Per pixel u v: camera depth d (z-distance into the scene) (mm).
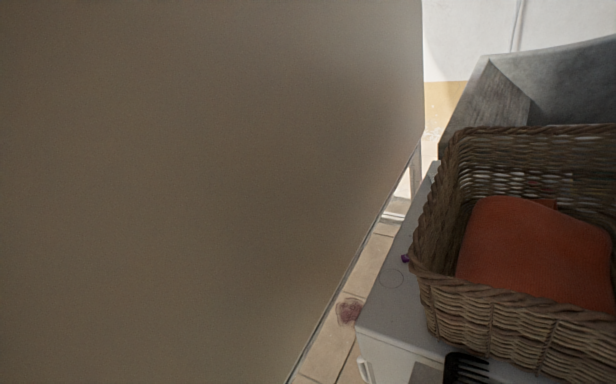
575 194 784
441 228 674
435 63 2360
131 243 385
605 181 690
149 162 390
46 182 311
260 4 507
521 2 1964
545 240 656
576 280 597
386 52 952
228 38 464
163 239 420
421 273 475
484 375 522
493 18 2054
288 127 608
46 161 309
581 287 585
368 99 892
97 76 333
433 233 606
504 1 1990
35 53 298
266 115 553
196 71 427
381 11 884
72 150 323
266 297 624
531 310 412
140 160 381
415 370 552
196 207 457
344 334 1570
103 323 372
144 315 412
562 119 1507
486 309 467
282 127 593
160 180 405
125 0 347
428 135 2717
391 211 2167
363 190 953
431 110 2579
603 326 382
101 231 355
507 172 765
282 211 628
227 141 488
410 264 499
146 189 392
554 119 1520
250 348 604
